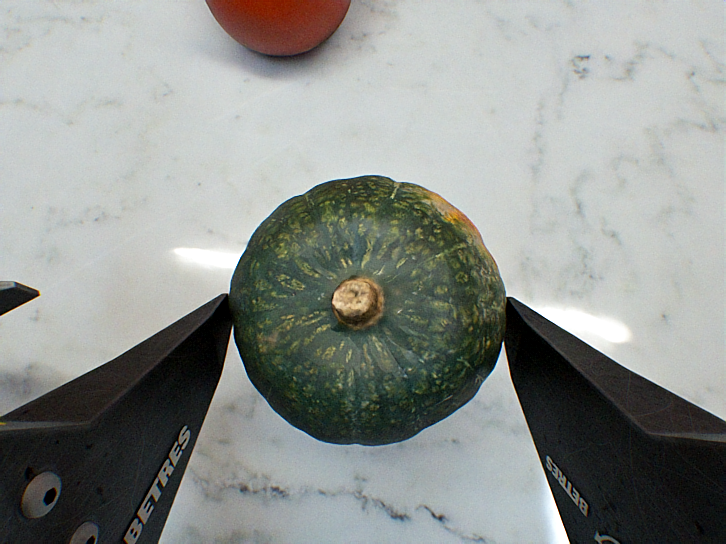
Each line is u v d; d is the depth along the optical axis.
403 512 0.214
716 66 0.249
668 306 0.226
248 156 0.251
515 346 0.116
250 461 0.221
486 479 0.215
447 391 0.105
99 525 0.077
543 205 0.239
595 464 0.085
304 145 0.251
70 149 0.258
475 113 0.250
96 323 0.238
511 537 0.210
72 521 0.071
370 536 0.213
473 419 0.220
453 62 0.257
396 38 0.261
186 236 0.244
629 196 0.237
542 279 0.231
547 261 0.233
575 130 0.246
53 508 0.067
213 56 0.264
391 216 0.106
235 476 0.220
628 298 0.228
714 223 0.233
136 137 0.257
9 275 0.245
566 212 0.237
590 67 0.252
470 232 0.113
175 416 0.099
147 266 0.242
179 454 0.102
